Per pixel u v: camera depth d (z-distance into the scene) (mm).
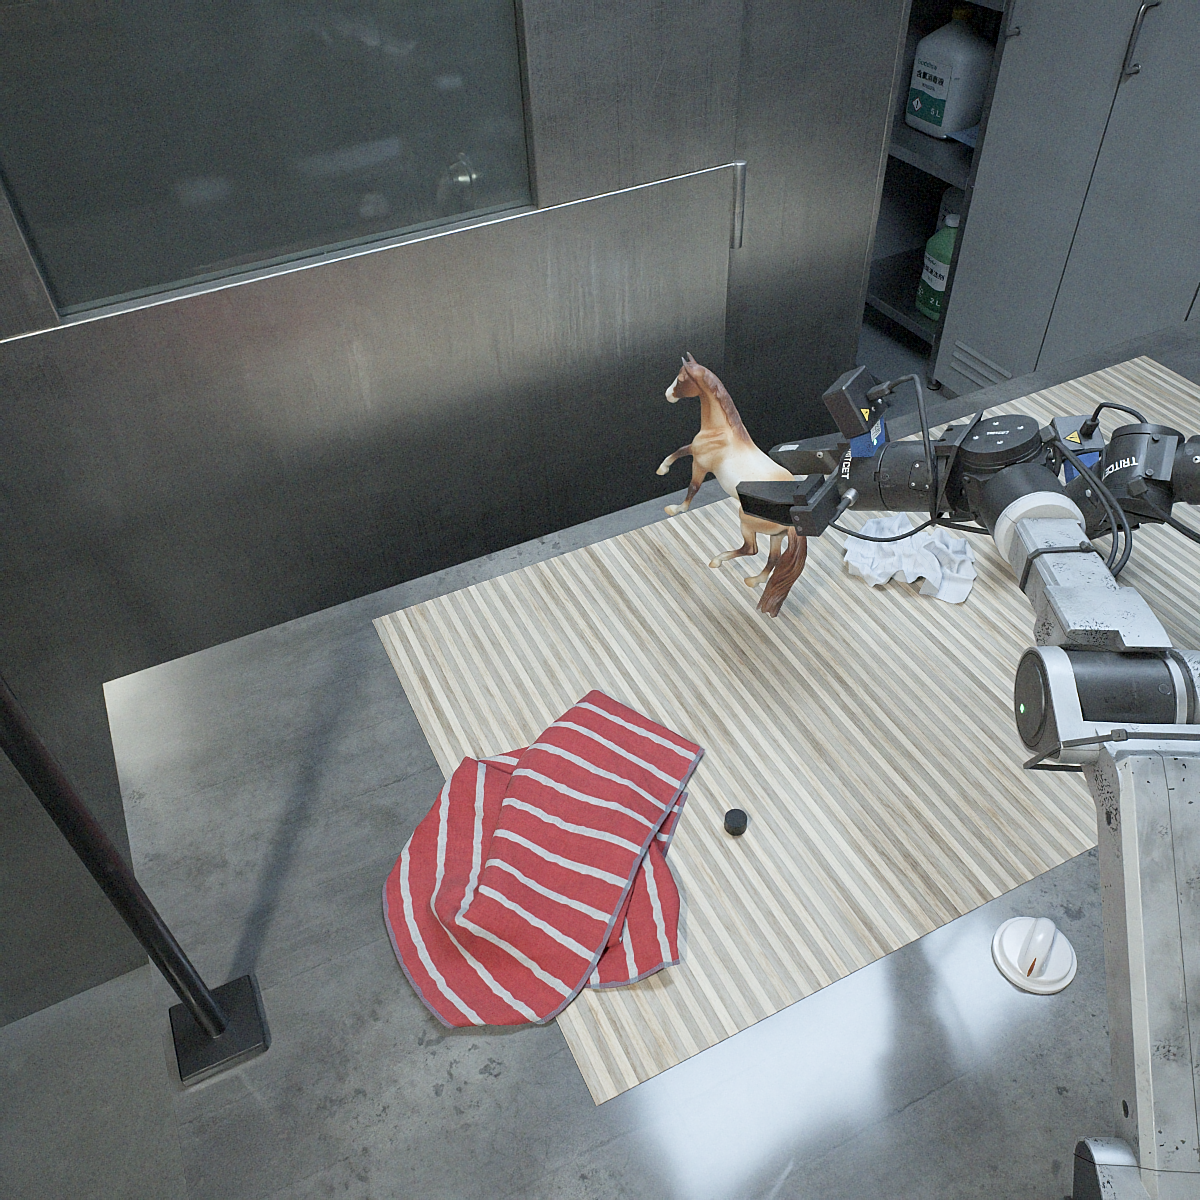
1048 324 2240
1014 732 919
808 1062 716
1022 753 901
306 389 1077
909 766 896
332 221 2314
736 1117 691
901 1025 732
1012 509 693
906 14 1180
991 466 748
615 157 1077
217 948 797
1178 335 1409
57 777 529
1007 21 2022
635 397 1291
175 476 1070
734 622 1034
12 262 879
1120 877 507
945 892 806
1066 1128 678
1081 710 554
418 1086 714
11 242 869
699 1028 735
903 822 854
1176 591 1042
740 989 755
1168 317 1966
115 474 1038
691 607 1053
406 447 1179
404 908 812
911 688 961
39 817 1319
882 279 2846
